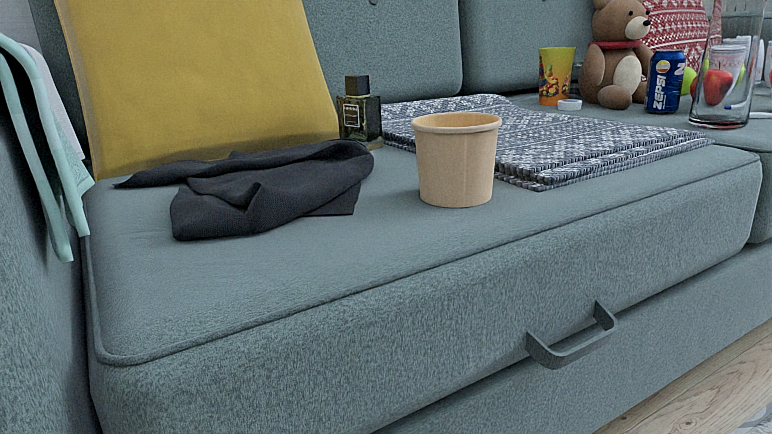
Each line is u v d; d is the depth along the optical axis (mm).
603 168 620
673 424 824
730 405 859
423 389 456
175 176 651
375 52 1080
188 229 467
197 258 440
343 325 390
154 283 399
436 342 448
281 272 407
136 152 712
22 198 301
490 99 1056
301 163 662
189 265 427
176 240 482
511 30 1264
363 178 626
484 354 488
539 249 493
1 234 273
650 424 827
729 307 798
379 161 737
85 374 383
